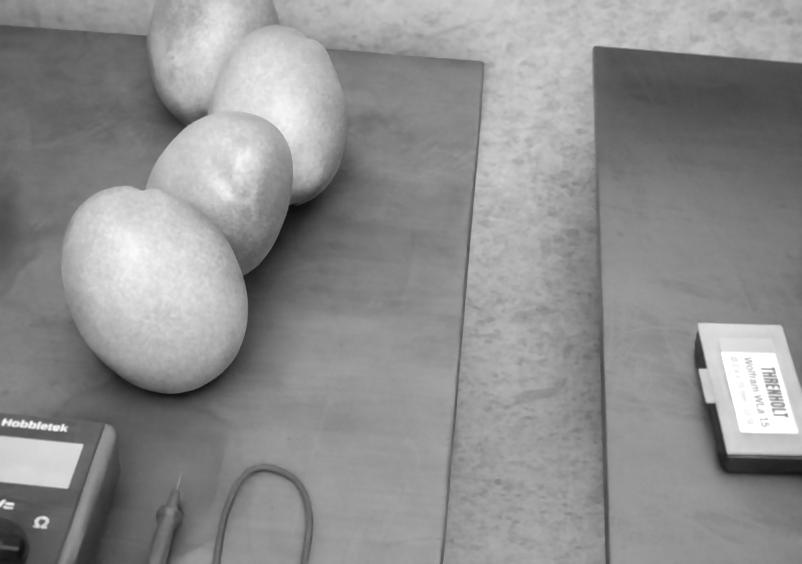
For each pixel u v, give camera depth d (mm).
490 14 1143
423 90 1104
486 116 1192
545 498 1411
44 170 1007
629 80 1021
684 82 1022
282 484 784
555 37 1148
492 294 1287
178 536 753
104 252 780
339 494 780
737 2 1117
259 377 850
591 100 1175
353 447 808
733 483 721
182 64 993
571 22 1140
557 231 1245
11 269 921
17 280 912
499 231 1251
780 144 963
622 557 682
